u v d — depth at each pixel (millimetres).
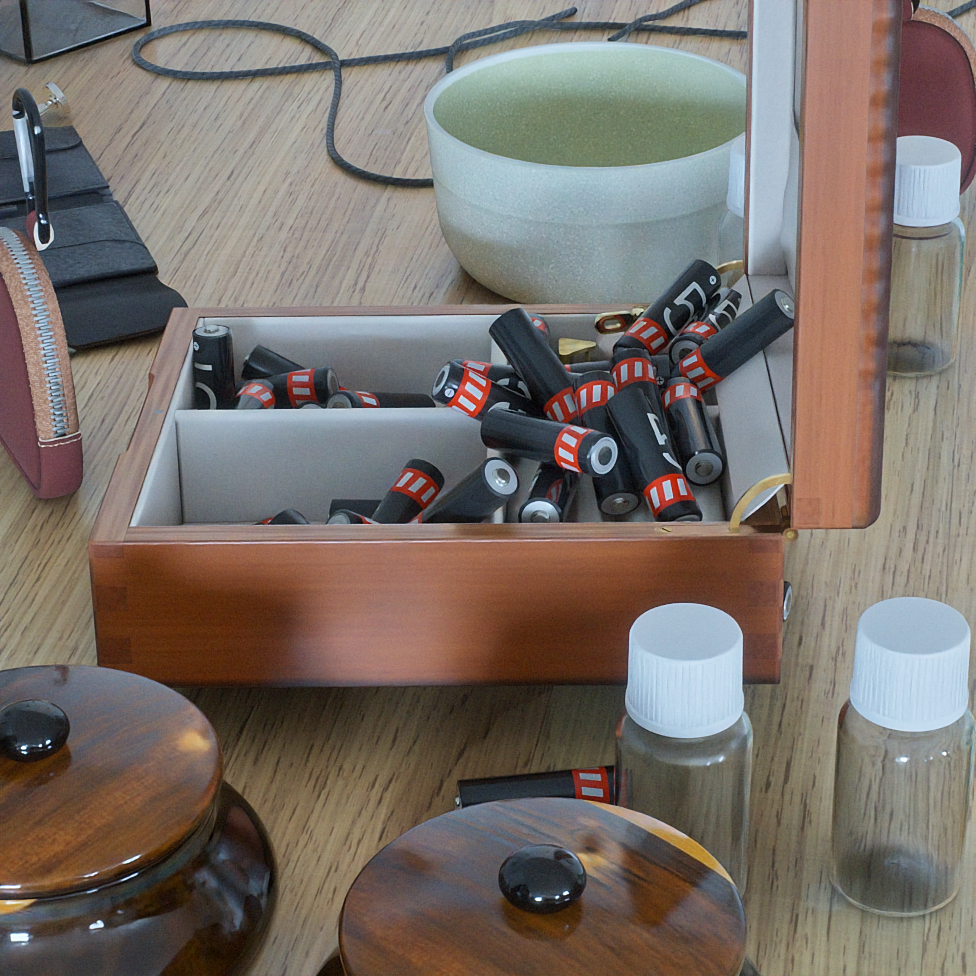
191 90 1322
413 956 643
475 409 883
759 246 977
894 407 1032
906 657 728
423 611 818
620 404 849
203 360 954
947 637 734
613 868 667
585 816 690
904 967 751
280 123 1284
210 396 959
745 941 653
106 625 822
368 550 810
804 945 760
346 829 810
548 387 882
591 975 634
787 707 861
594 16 1402
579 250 1071
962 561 935
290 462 918
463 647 823
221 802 733
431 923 651
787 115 957
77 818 691
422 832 687
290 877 790
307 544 810
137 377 1063
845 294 776
